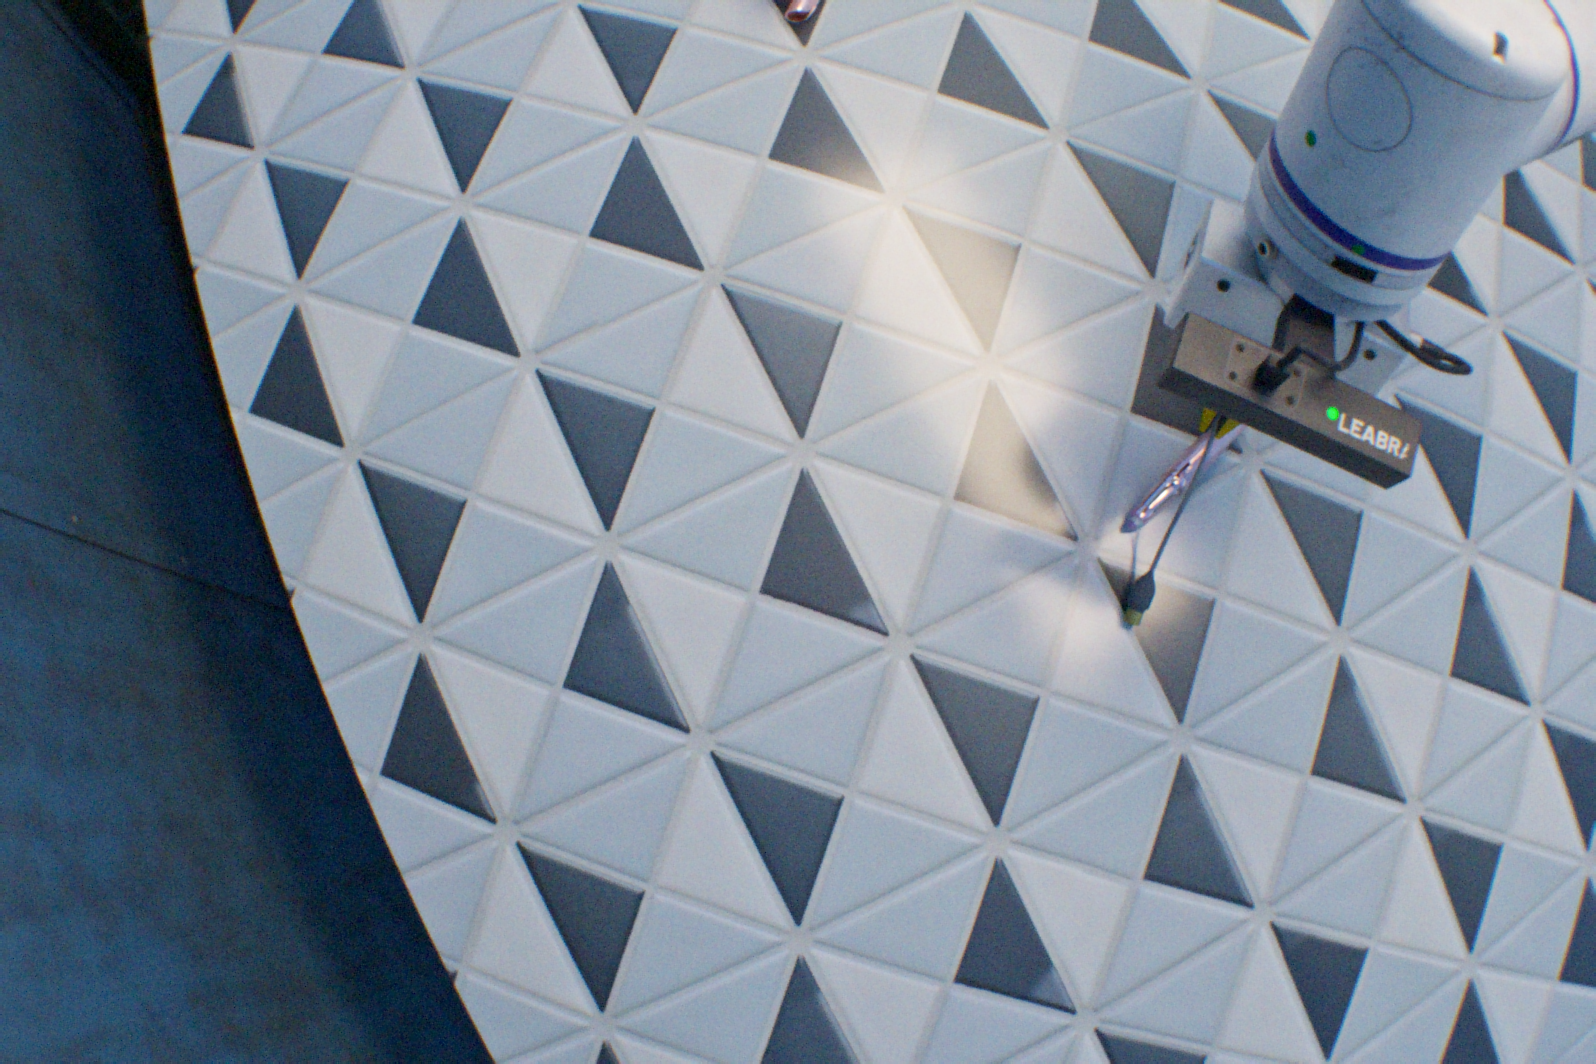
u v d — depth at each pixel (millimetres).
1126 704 652
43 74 1087
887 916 626
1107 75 738
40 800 605
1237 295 504
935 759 645
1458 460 686
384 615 656
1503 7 324
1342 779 643
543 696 649
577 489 673
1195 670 656
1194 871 632
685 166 717
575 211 710
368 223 708
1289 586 667
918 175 718
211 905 767
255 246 705
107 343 1060
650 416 683
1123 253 709
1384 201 391
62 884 582
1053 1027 613
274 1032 747
